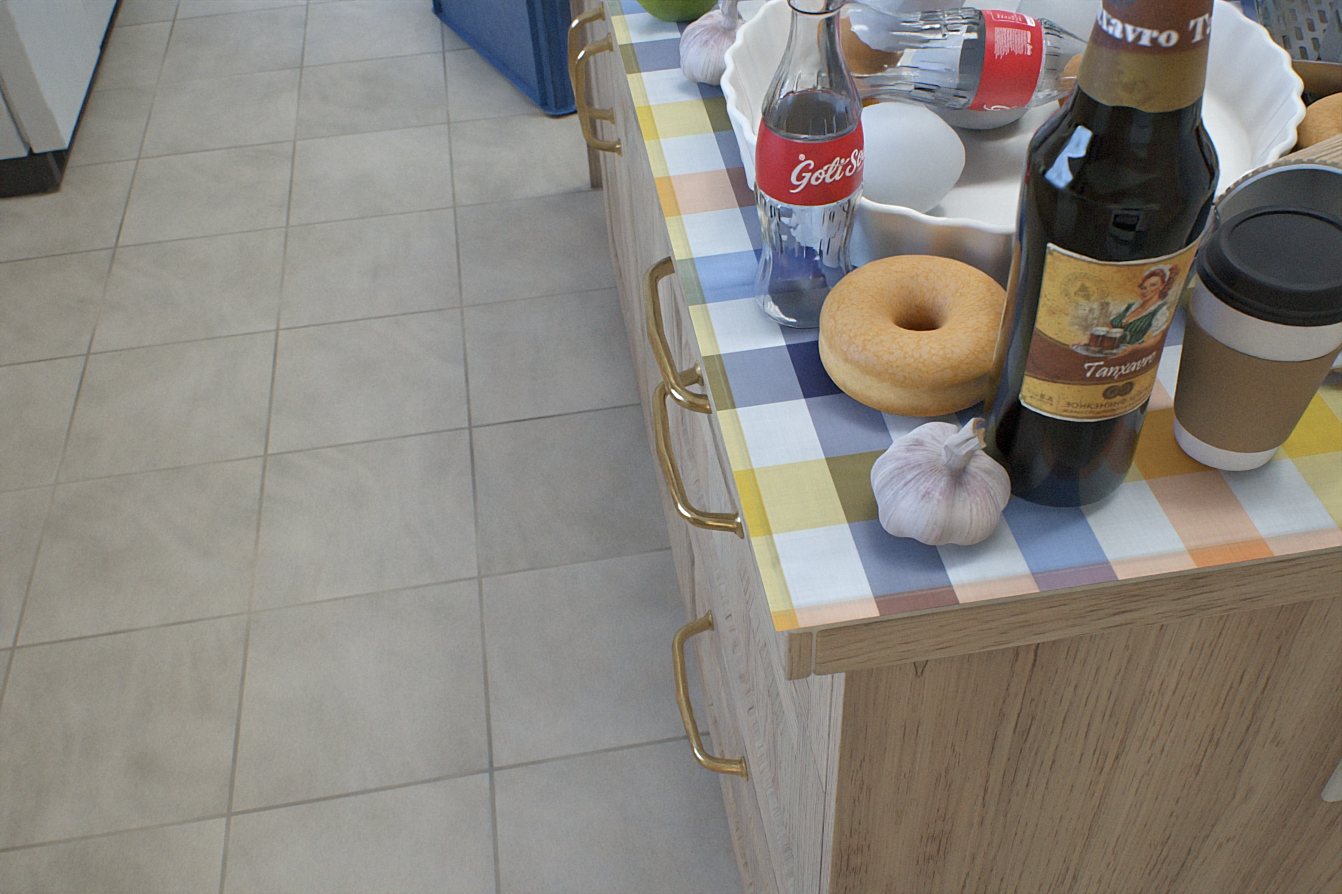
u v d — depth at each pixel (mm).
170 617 1719
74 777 1550
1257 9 792
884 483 533
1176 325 645
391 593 1732
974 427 501
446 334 2121
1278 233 518
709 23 807
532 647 1658
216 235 2348
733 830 1303
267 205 2411
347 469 1905
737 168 764
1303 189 666
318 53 2827
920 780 651
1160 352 508
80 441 1971
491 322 2139
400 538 1802
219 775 1544
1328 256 505
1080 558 541
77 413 2017
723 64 802
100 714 1613
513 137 2551
